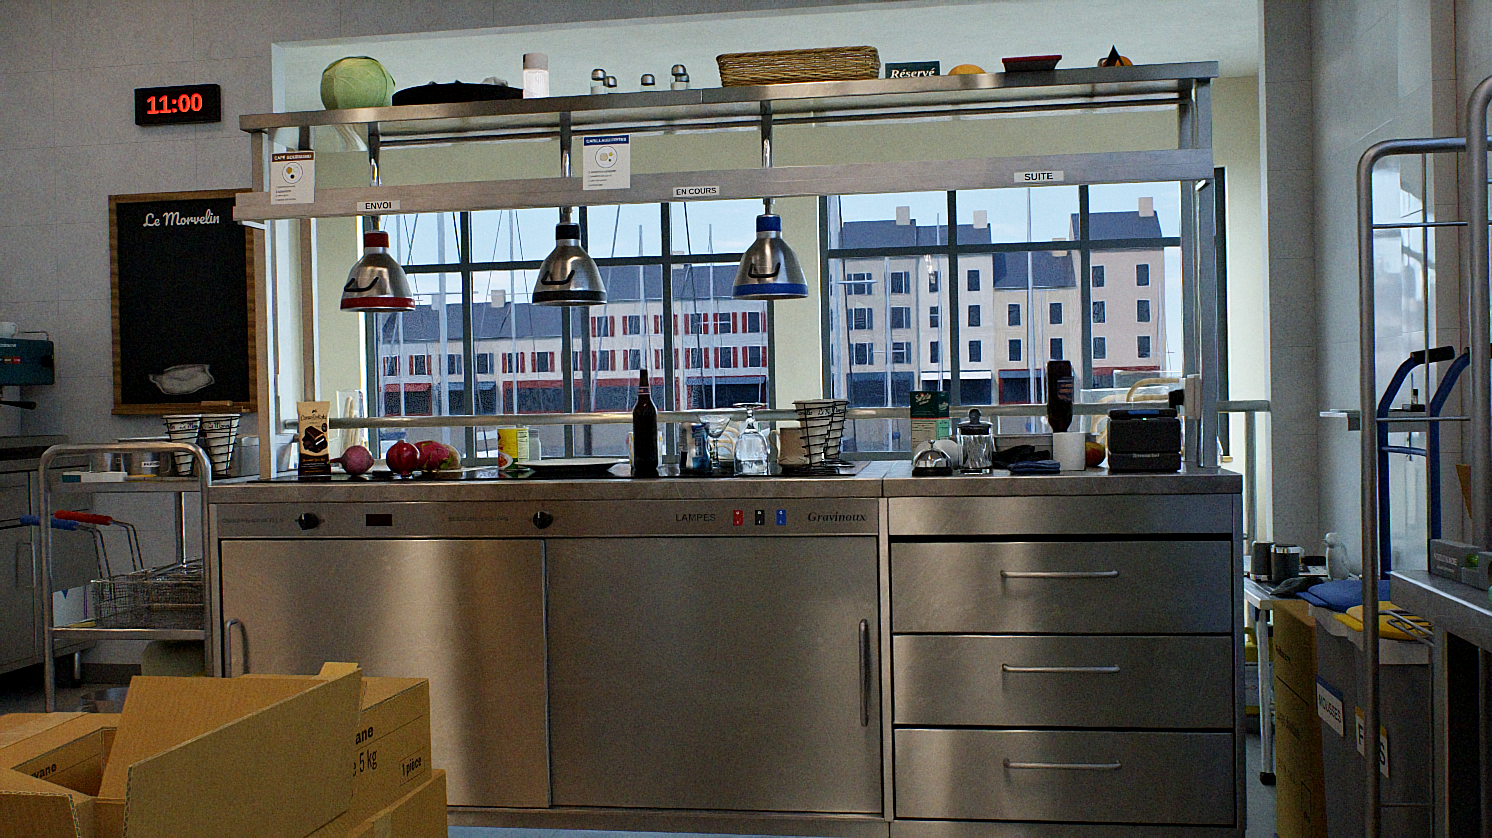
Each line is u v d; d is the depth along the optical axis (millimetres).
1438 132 3347
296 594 3062
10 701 5125
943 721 2848
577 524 2958
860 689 2835
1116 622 2792
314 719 1239
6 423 5256
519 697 2988
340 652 3048
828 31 7459
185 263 5328
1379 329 3997
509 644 2989
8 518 4896
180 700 1417
